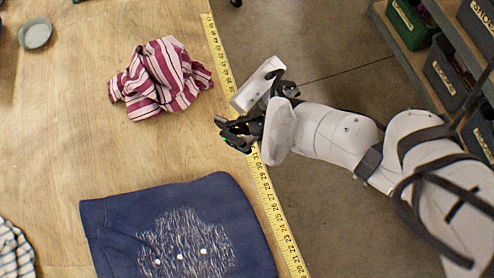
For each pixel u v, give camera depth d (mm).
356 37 2112
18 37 898
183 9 1038
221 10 2199
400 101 1831
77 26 971
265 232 645
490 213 133
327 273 1226
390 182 350
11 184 630
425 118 358
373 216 1412
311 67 1962
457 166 236
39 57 887
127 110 796
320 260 1271
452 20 1515
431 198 226
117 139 761
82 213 610
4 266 446
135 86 747
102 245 574
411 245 1297
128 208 624
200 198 655
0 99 780
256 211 677
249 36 2081
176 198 649
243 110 468
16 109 770
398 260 1250
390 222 1387
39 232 567
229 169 739
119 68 892
